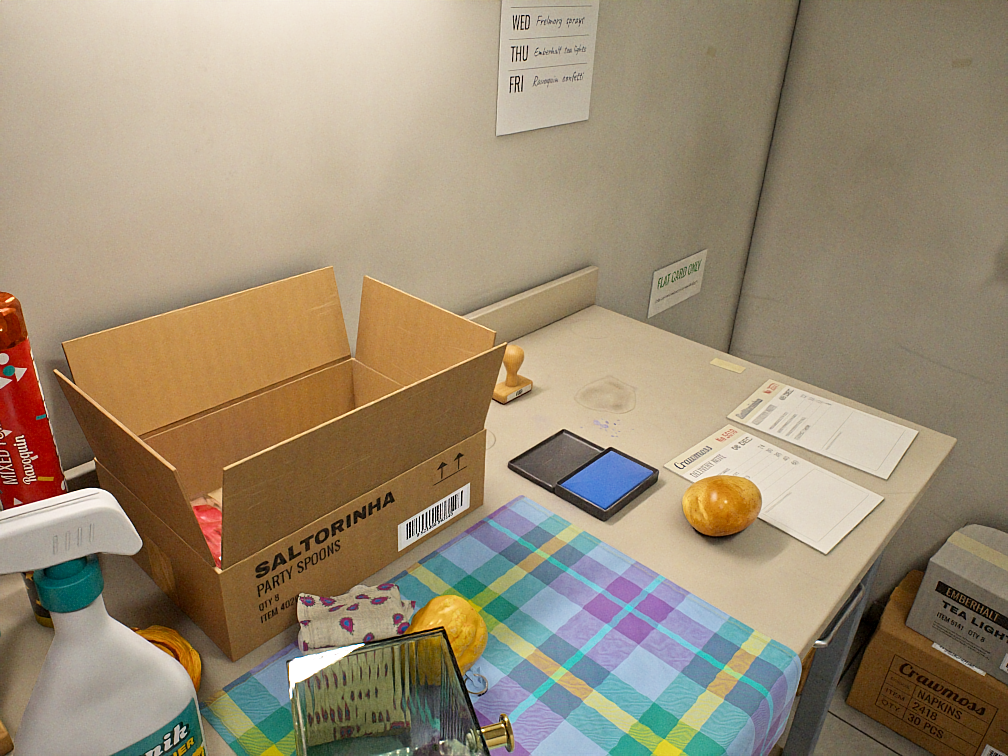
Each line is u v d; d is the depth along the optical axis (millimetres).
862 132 1618
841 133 1645
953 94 1489
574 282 1321
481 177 1091
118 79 697
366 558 756
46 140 671
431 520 813
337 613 684
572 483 898
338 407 967
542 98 1125
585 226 1323
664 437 1020
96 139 700
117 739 483
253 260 864
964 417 1664
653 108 1352
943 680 1585
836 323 1784
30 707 467
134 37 694
